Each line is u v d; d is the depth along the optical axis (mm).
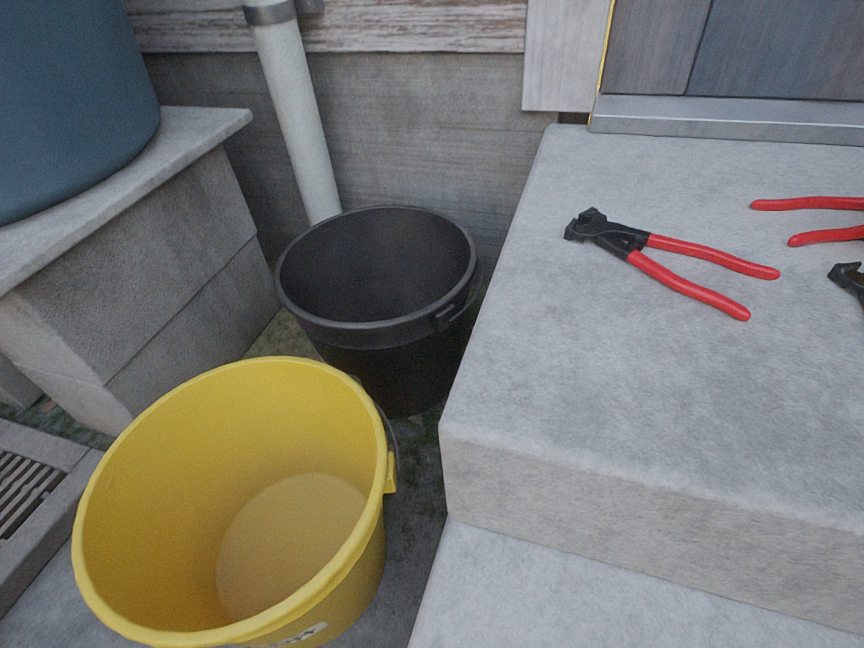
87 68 548
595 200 562
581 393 364
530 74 687
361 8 701
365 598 557
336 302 839
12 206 532
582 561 444
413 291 878
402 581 613
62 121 536
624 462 322
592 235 489
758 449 319
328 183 868
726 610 406
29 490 704
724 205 533
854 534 285
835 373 358
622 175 600
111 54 581
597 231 492
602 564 441
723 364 373
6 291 488
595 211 517
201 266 770
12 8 459
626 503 344
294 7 682
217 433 585
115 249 619
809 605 368
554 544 439
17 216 550
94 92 562
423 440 762
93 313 606
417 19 687
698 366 373
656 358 383
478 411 361
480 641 405
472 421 355
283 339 957
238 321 895
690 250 466
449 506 456
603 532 389
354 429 567
